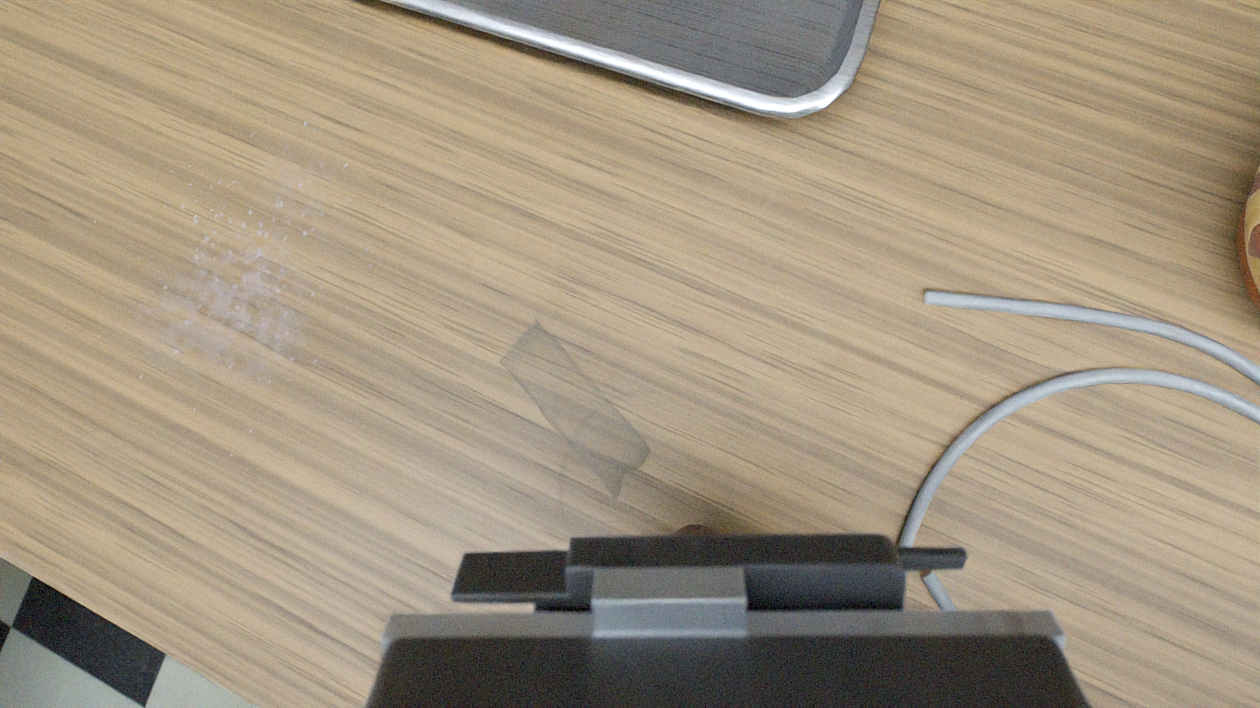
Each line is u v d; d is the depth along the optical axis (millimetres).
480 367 269
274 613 266
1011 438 243
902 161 260
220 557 272
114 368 288
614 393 261
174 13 307
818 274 258
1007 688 108
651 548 128
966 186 256
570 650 118
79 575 278
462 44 288
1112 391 241
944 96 261
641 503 255
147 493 279
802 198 263
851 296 256
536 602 128
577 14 280
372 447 270
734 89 245
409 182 283
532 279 271
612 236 270
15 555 282
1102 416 240
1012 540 238
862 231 258
